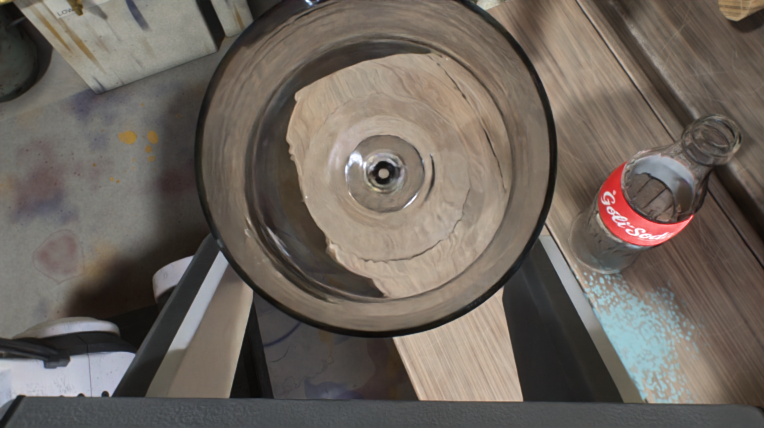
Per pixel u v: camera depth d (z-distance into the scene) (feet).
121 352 1.998
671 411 0.226
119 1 3.983
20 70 4.483
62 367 1.812
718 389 1.287
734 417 0.224
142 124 4.581
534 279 0.377
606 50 1.626
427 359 1.326
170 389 0.279
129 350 2.046
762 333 1.329
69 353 1.867
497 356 1.324
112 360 1.949
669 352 1.319
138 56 4.498
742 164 1.408
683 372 1.302
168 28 4.373
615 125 1.537
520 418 0.221
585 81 1.590
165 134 4.543
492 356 1.325
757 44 1.535
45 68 4.809
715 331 1.333
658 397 1.284
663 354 1.317
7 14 4.353
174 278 3.451
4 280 4.134
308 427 0.216
